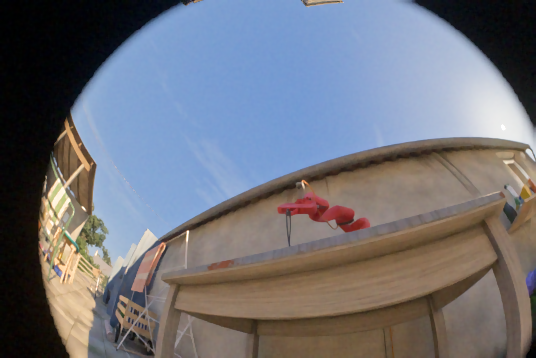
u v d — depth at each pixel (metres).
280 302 0.322
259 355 0.854
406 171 1.319
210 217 2.265
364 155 1.361
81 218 2.446
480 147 0.975
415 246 0.271
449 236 0.240
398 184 1.265
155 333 1.322
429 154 1.326
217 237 1.930
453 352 0.398
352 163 1.437
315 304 0.291
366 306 0.249
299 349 0.806
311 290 0.313
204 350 0.991
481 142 0.802
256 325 0.878
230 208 2.072
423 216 0.239
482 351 0.259
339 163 1.449
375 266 0.287
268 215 1.740
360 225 1.017
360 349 0.681
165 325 0.387
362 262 0.304
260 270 0.351
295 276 0.348
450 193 0.952
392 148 1.261
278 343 0.874
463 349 0.366
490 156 0.828
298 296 0.315
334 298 0.284
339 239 0.290
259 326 0.872
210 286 0.436
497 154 0.779
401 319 0.598
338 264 0.322
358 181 1.502
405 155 1.401
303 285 0.327
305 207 0.723
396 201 1.168
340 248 0.282
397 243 0.265
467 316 0.464
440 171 1.126
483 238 0.187
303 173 1.563
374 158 1.370
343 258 0.304
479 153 0.955
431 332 0.549
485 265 0.161
